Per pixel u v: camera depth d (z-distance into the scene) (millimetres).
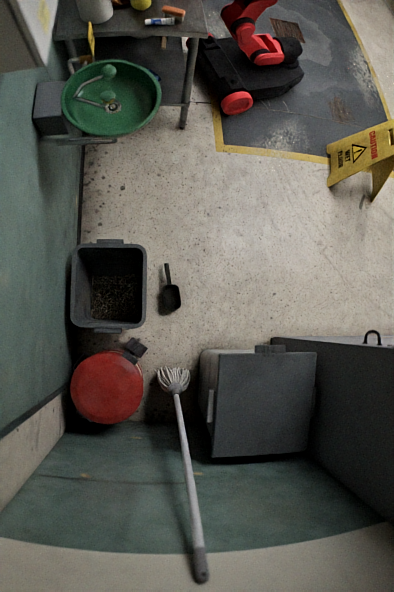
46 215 1303
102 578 586
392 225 1785
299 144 1881
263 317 1858
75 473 1168
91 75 1074
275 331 1846
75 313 1625
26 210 1080
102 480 1117
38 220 1209
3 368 930
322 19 1895
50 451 1379
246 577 549
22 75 925
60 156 1459
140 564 639
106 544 724
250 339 1860
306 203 1862
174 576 586
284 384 1183
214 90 1955
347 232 1823
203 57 1802
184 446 1112
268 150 1901
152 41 1713
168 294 1917
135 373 1521
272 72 1753
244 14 1281
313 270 1839
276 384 1187
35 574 584
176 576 586
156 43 1709
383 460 708
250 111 1924
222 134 1935
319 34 1894
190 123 1960
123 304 1900
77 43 1624
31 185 1112
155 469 1217
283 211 1875
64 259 1619
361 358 919
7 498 906
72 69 1122
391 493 627
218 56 1771
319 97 1878
